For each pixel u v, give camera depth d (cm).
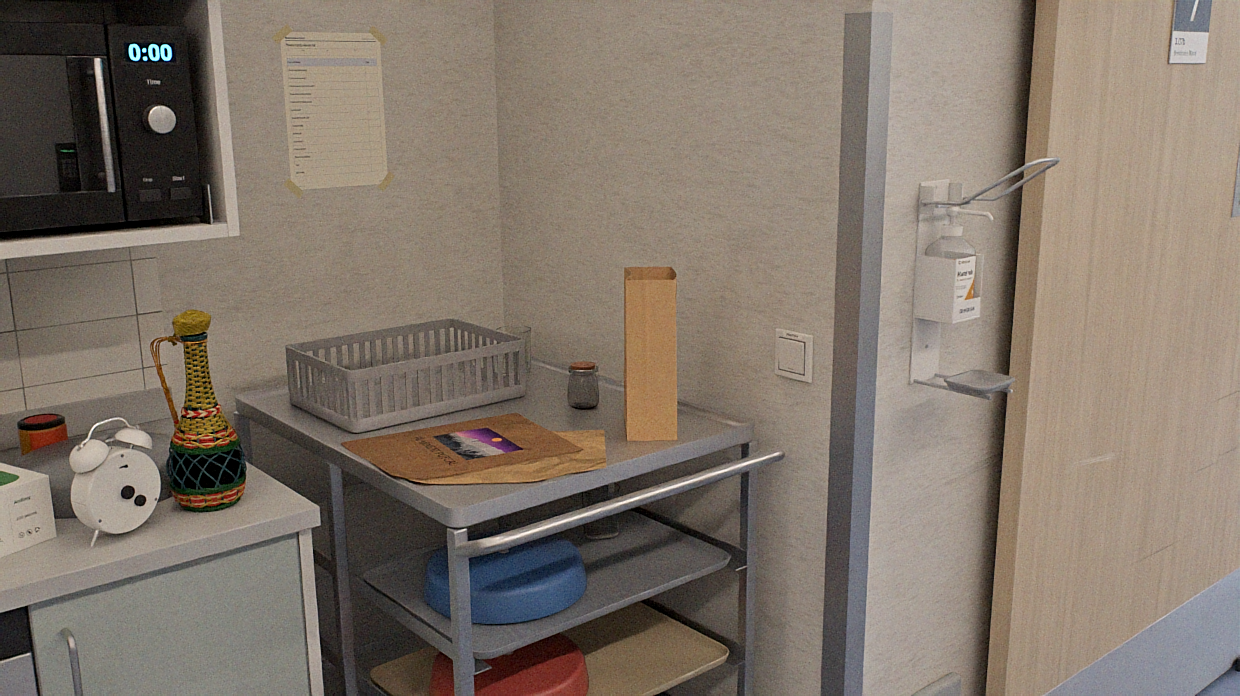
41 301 194.6
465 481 167.2
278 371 225.2
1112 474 229.4
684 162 204.7
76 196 157.9
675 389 183.6
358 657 248.9
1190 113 223.9
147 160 163.2
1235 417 265.6
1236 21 229.9
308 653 172.7
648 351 181.9
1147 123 213.3
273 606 167.5
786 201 187.6
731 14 190.4
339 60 222.0
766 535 203.6
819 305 185.7
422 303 243.8
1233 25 229.4
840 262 180.7
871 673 199.6
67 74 154.7
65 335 198.0
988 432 210.8
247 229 216.2
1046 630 222.7
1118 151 208.1
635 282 179.6
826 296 184.2
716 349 206.0
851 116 174.6
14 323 192.4
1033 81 192.4
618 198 220.5
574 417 198.8
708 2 194.0
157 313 207.5
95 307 200.4
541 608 175.3
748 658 199.9
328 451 181.6
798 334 189.0
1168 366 237.5
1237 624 289.8
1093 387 217.7
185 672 160.5
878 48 171.1
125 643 154.2
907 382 191.3
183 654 159.8
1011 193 201.8
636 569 193.3
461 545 154.0
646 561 196.5
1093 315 212.8
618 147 218.1
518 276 250.9
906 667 206.7
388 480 166.9
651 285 179.6
